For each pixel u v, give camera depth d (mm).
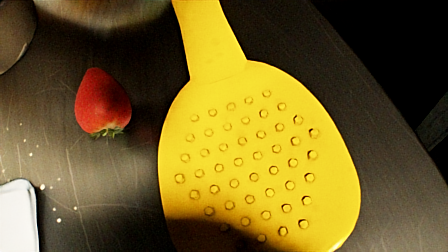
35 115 162
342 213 106
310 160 119
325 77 137
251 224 114
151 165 137
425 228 105
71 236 132
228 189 122
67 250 129
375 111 127
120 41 168
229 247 111
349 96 131
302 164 119
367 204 114
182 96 139
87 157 145
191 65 143
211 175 125
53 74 170
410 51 984
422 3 1045
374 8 1075
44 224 136
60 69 170
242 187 121
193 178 125
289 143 124
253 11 158
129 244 126
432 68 944
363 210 113
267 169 122
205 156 128
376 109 127
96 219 133
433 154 718
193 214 119
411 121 897
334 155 116
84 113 127
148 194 133
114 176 139
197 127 134
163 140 133
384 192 114
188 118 136
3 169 153
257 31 153
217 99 136
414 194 111
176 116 137
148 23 169
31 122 161
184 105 138
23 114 164
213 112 134
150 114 147
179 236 115
